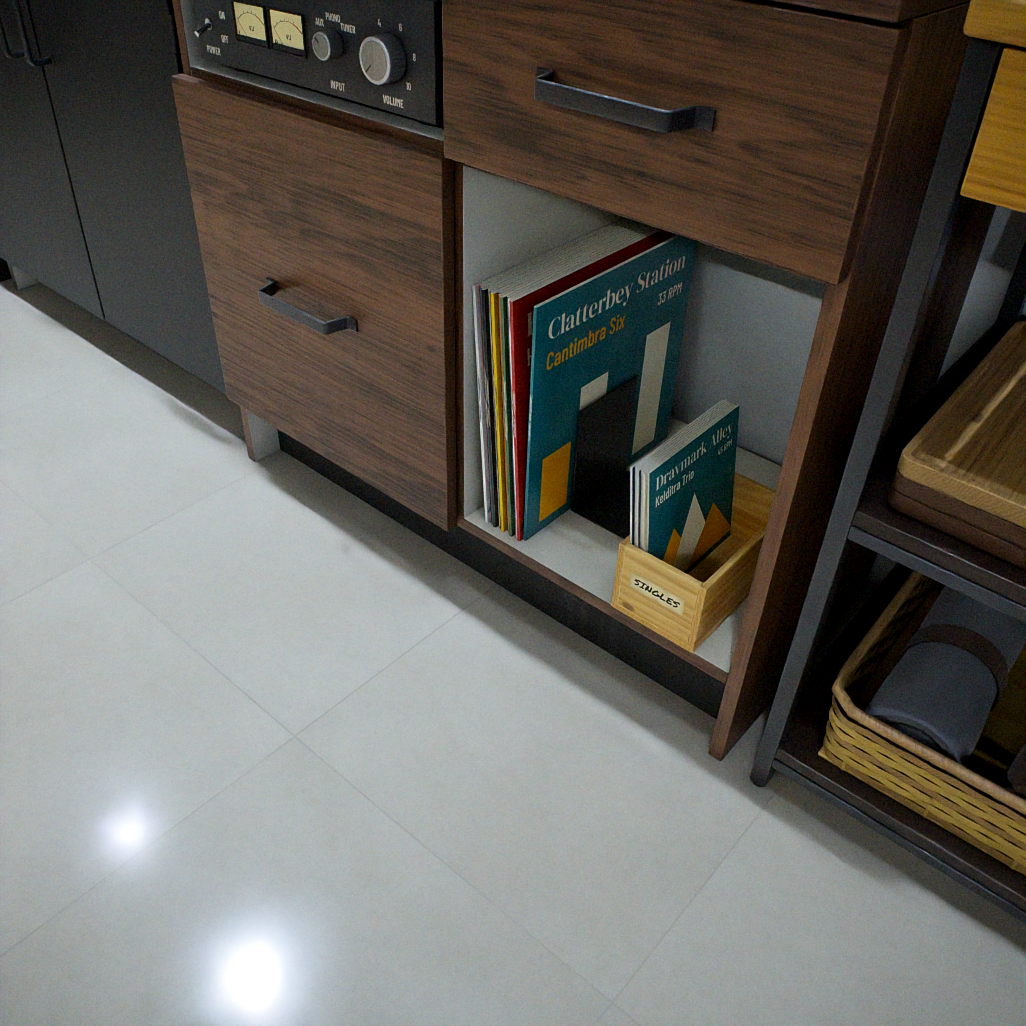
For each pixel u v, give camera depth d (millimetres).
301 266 1134
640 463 965
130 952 874
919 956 892
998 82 573
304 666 1166
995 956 893
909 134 669
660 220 767
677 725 1110
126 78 1276
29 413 1598
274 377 1299
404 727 1096
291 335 1220
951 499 745
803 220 685
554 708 1125
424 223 955
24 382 1678
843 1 583
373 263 1040
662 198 756
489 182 950
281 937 892
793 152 666
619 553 1018
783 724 969
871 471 773
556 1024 836
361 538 1363
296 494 1440
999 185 600
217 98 1091
